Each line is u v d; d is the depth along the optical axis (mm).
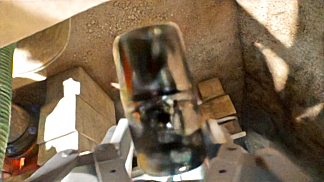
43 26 196
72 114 1067
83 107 1160
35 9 183
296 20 1020
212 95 1523
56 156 125
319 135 1463
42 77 1074
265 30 1175
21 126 1102
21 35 199
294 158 2011
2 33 194
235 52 1441
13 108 1076
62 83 1221
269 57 1304
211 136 150
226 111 1466
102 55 1246
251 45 1319
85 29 1101
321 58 1064
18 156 1122
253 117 2035
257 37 1234
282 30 1105
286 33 1105
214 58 1445
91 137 1132
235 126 1412
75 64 1257
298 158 1953
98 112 1301
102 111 1344
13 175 1175
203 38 1297
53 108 1126
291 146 1912
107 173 103
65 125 1048
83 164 127
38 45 860
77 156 126
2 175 1179
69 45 1153
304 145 1744
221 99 1517
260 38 1228
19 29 194
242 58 1499
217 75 1586
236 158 123
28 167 1158
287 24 1071
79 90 1164
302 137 1674
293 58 1197
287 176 109
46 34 869
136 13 1090
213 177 100
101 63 1289
